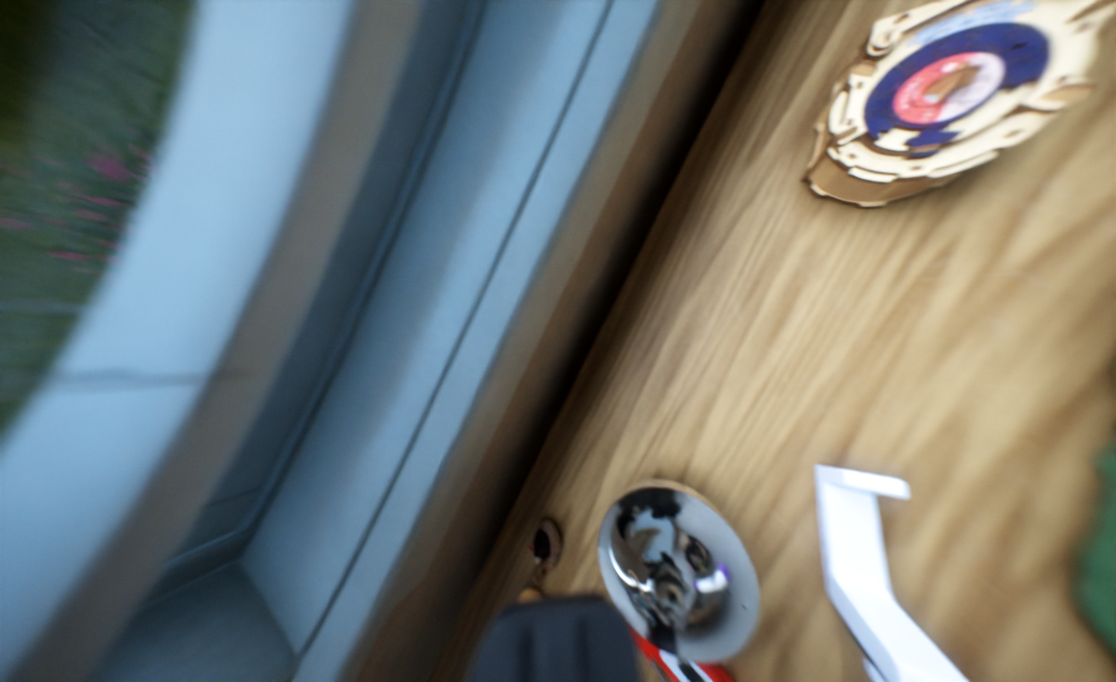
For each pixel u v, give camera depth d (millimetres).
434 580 302
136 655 161
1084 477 208
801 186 269
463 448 160
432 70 164
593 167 147
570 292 270
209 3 94
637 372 302
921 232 240
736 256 281
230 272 92
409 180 177
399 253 180
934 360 230
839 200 253
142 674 157
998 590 214
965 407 224
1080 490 208
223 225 93
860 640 207
